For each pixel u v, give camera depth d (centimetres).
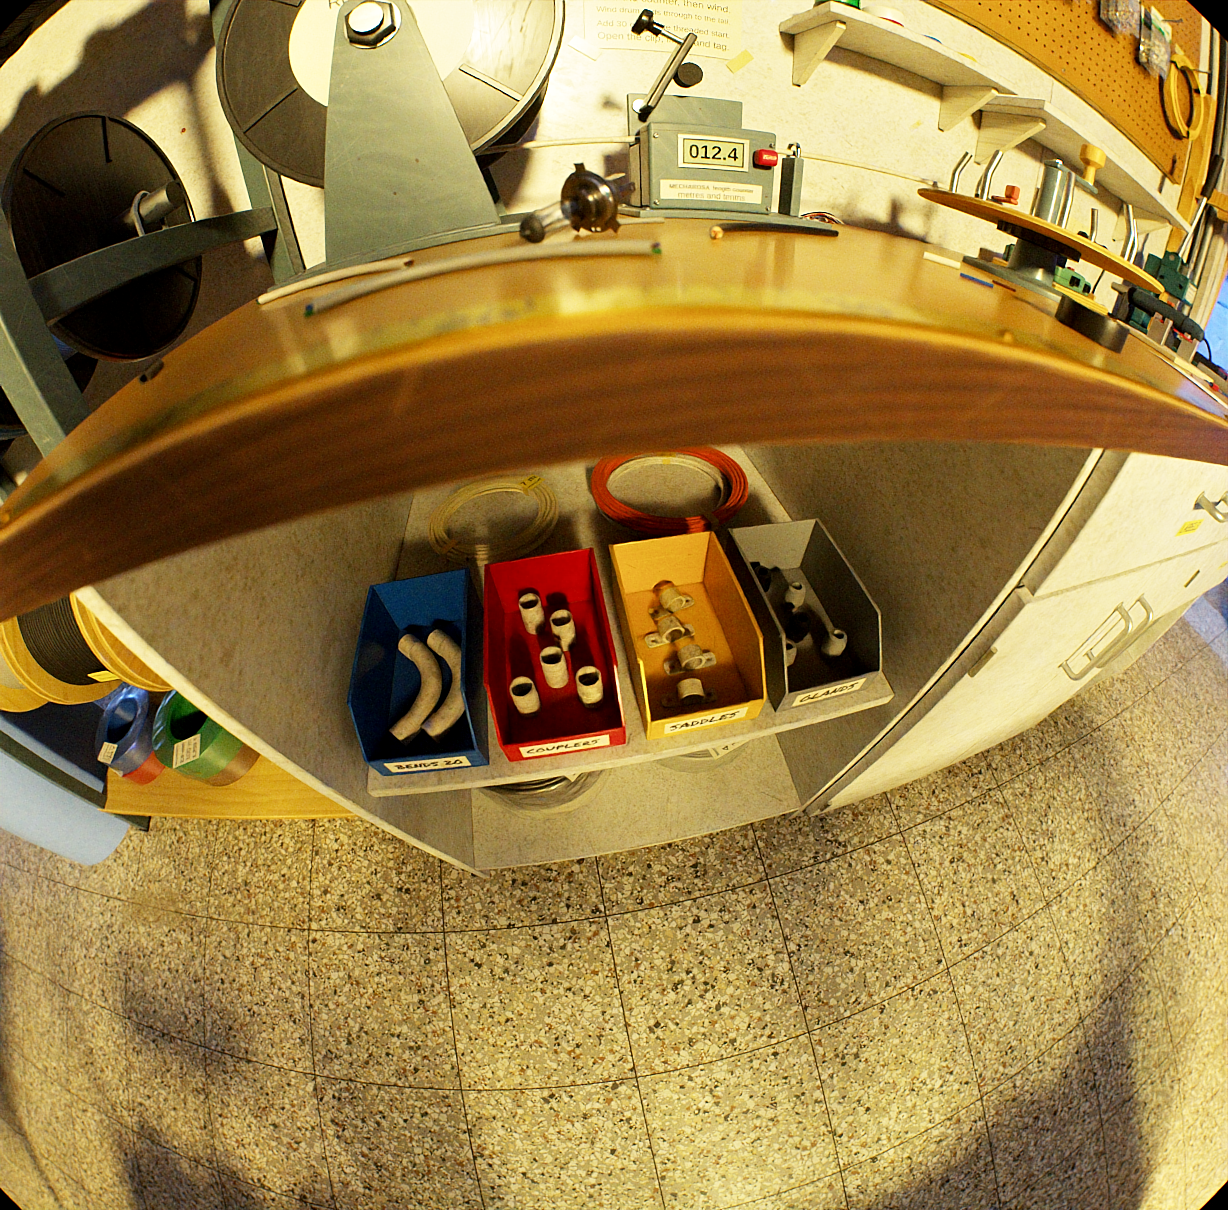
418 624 53.1
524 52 18.2
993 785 77.9
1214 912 38.4
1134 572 28.8
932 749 56.1
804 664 47.8
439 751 43.2
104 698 99.7
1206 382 22.8
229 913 65.8
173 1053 41.9
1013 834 70.0
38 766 47.3
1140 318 50.7
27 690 47.0
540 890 74.1
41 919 49.9
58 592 9.1
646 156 29.1
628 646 47.0
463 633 42.4
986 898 63.1
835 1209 29.9
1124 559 25.8
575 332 8.6
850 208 50.3
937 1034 48.7
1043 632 32.6
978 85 25.6
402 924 69.1
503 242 23.0
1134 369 12.2
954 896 65.0
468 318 9.3
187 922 62.5
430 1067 52.0
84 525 8.0
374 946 65.8
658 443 10.7
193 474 8.3
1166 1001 32.1
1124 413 10.9
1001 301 16.8
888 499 41.5
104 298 18.7
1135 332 30.0
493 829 72.6
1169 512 21.7
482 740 41.8
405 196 24.5
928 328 9.6
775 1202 33.3
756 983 61.2
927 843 72.9
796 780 74.0
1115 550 24.1
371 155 21.2
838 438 11.2
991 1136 31.1
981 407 10.7
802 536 52.7
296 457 8.9
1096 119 24.6
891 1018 52.9
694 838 79.2
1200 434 12.0
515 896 73.3
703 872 75.0
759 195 31.7
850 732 55.2
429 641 49.6
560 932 69.1
